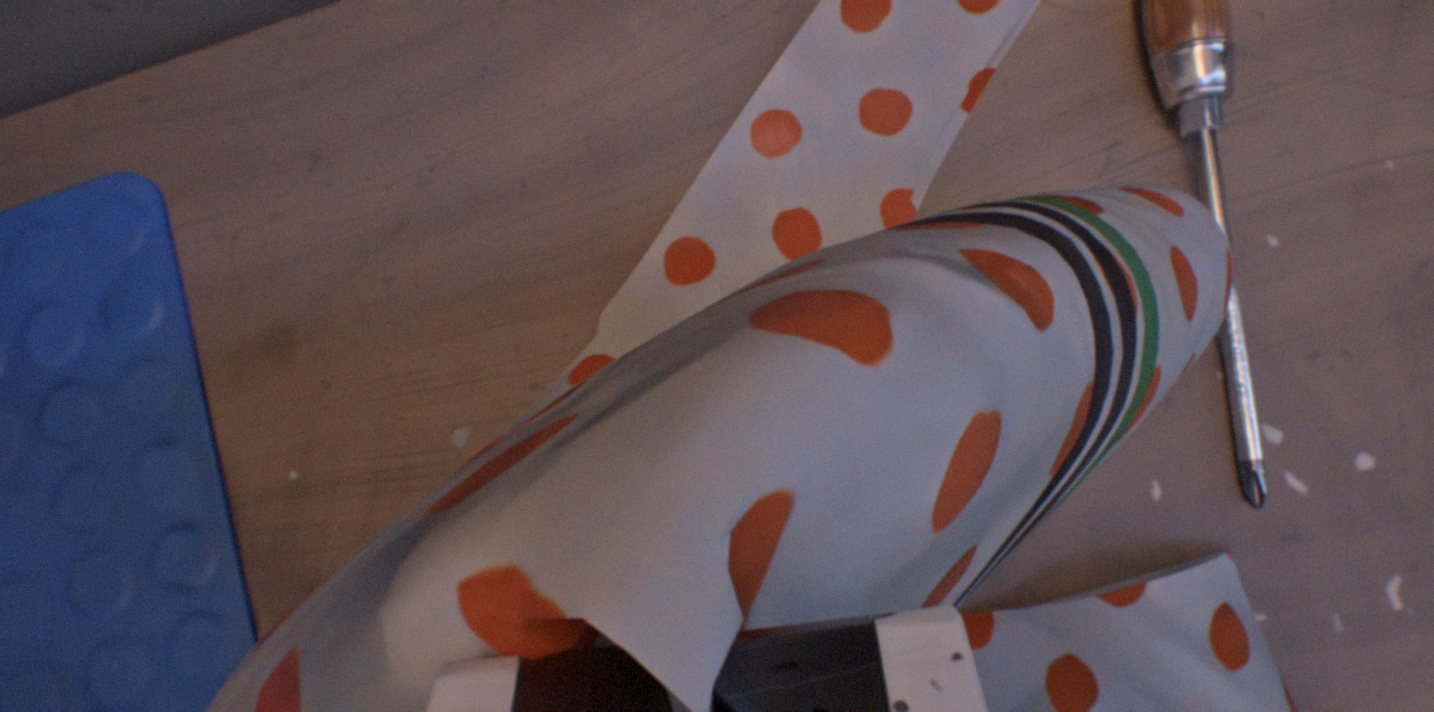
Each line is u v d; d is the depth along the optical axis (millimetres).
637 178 341
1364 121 317
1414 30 320
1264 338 311
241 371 346
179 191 359
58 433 347
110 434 344
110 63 382
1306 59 322
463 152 349
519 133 348
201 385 344
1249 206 317
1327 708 294
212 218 356
